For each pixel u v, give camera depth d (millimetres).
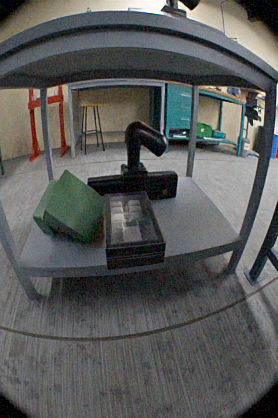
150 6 1785
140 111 2710
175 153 2378
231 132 3082
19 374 347
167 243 680
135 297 700
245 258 835
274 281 666
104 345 524
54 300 656
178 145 2781
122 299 691
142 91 2556
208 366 430
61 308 630
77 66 653
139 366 463
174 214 838
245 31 1943
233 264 745
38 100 1994
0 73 261
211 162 2161
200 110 2816
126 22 263
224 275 762
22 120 2362
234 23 1879
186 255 641
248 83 497
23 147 2580
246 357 411
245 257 841
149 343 535
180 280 765
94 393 370
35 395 303
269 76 347
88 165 1959
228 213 1202
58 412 278
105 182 833
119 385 403
